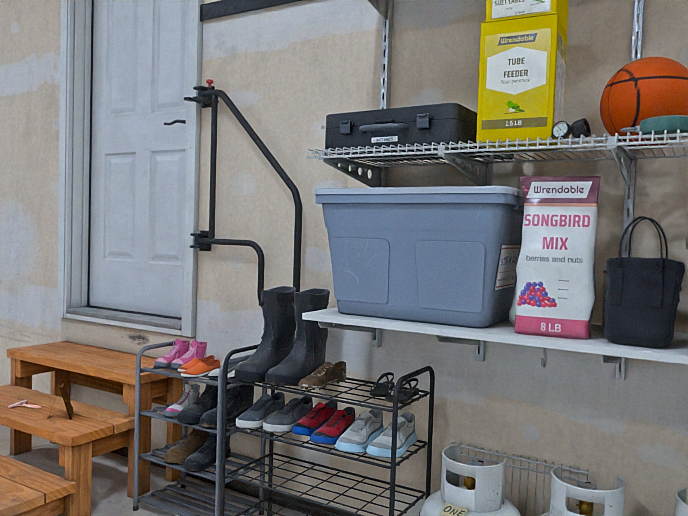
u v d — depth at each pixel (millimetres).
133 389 2493
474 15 2046
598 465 1875
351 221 1823
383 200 1748
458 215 1650
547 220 1585
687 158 1738
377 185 2183
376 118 1791
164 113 2927
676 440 1766
